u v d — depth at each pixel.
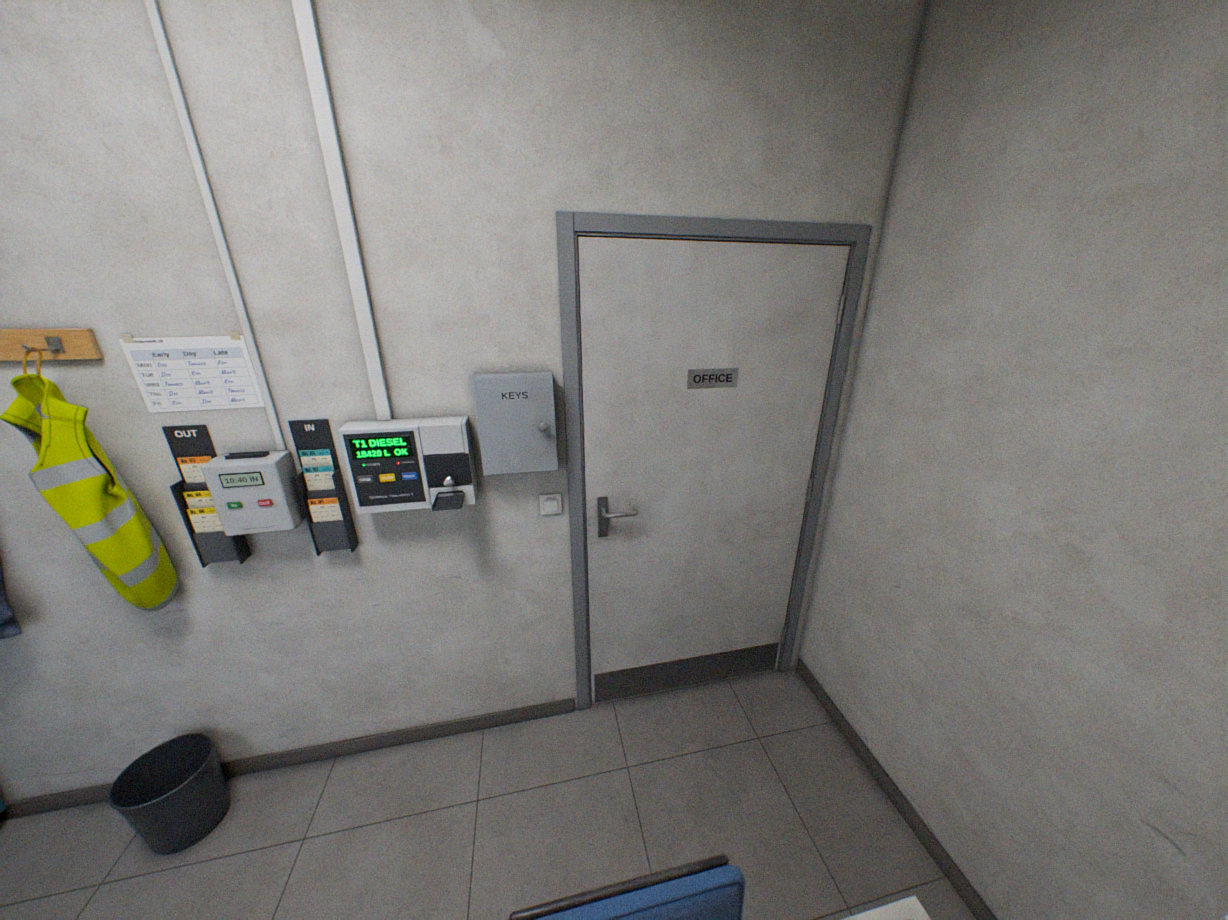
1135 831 1.014
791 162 1.441
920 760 1.596
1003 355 1.218
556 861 1.547
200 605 1.532
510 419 1.450
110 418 1.281
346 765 1.850
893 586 1.660
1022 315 1.164
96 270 1.159
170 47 1.044
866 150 1.480
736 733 2.000
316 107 1.121
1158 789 0.969
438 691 1.887
